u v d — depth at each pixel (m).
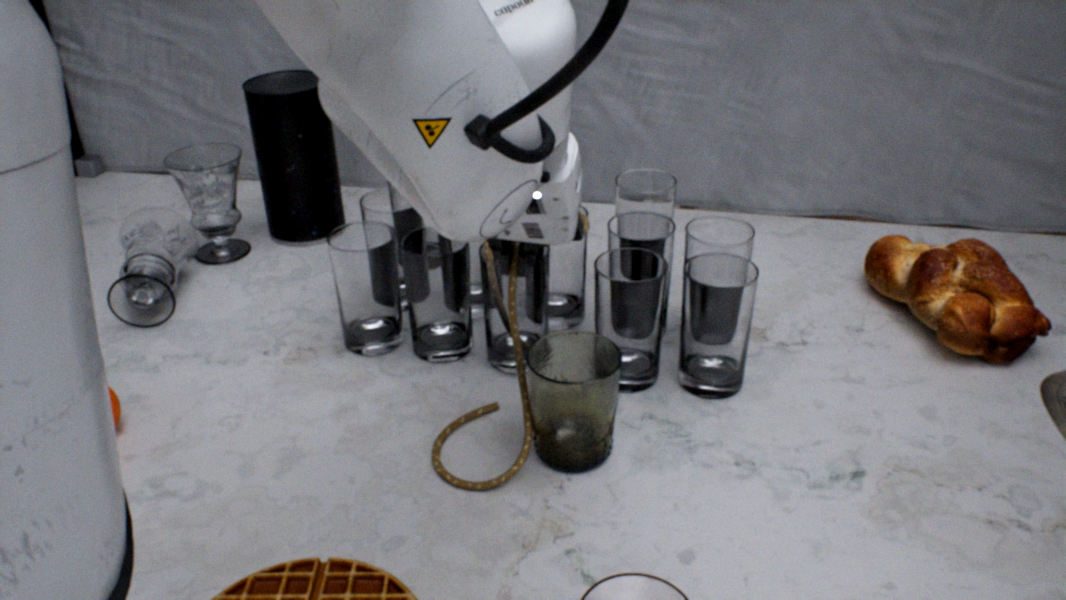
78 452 0.182
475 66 0.403
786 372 0.887
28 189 0.161
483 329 0.967
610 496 0.740
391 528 0.712
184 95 1.306
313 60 0.387
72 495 0.182
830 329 0.954
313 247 1.145
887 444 0.789
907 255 0.994
